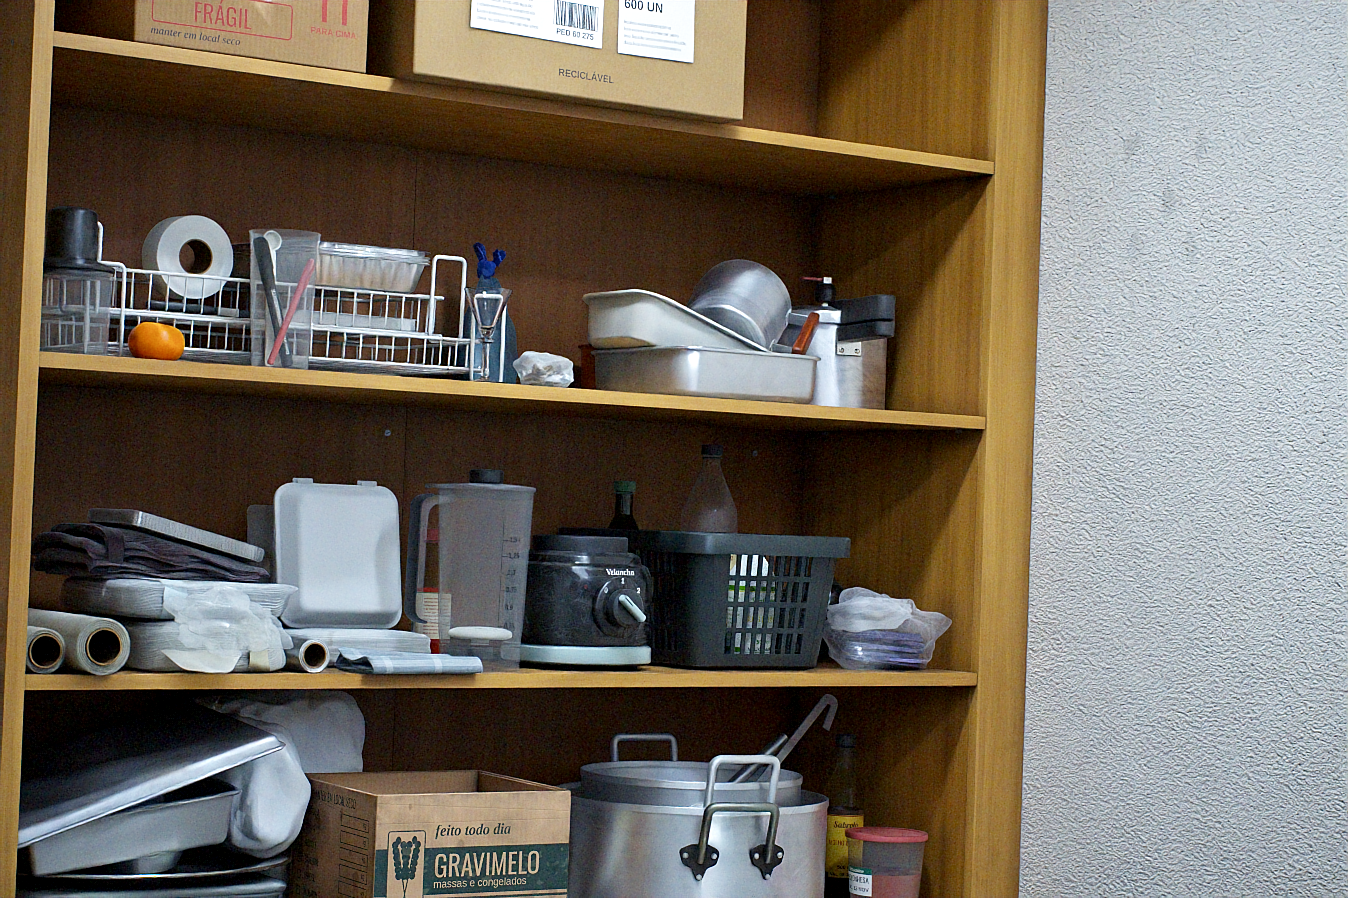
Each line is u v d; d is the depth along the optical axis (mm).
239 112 3728
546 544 3767
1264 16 3764
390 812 3406
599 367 3956
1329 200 3648
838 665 4131
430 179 4050
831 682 3901
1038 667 4089
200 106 3685
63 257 3278
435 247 4054
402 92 3507
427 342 4046
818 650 3951
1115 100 4008
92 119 3747
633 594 3721
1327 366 3637
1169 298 3894
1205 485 3816
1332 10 3660
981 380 4082
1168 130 3912
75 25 3474
